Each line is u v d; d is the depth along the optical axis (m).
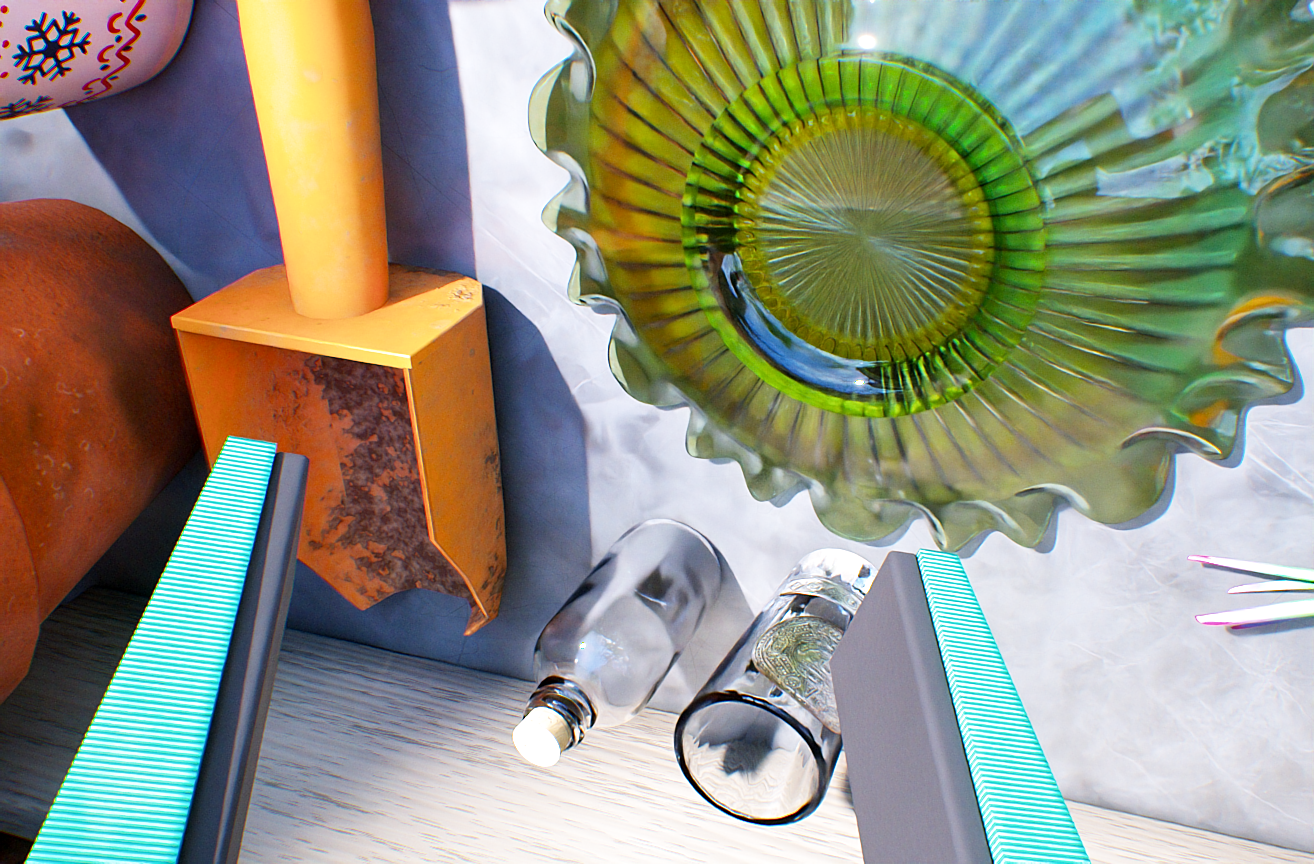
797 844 0.441
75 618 0.576
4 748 0.503
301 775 0.482
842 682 0.092
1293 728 0.411
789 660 0.384
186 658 0.066
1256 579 0.393
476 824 0.456
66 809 0.059
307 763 0.487
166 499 0.557
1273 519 0.383
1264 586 0.389
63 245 0.463
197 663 0.066
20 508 0.407
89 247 0.471
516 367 0.458
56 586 0.439
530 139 0.416
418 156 0.434
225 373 0.444
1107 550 0.407
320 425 0.488
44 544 0.421
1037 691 0.440
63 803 0.059
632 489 0.464
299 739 0.499
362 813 0.463
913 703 0.081
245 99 0.449
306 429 0.486
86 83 0.421
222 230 0.479
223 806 0.062
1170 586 0.404
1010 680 0.082
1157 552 0.401
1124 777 0.442
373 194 0.407
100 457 0.444
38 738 0.507
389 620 0.540
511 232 0.434
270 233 0.471
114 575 0.593
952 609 0.085
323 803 0.468
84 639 0.562
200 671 0.066
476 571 0.454
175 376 0.483
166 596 0.069
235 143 0.459
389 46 0.419
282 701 0.520
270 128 0.392
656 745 0.487
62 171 0.495
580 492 0.473
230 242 0.480
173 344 0.484
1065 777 0.451
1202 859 0.427
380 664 0.537
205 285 0.494
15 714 0.520
